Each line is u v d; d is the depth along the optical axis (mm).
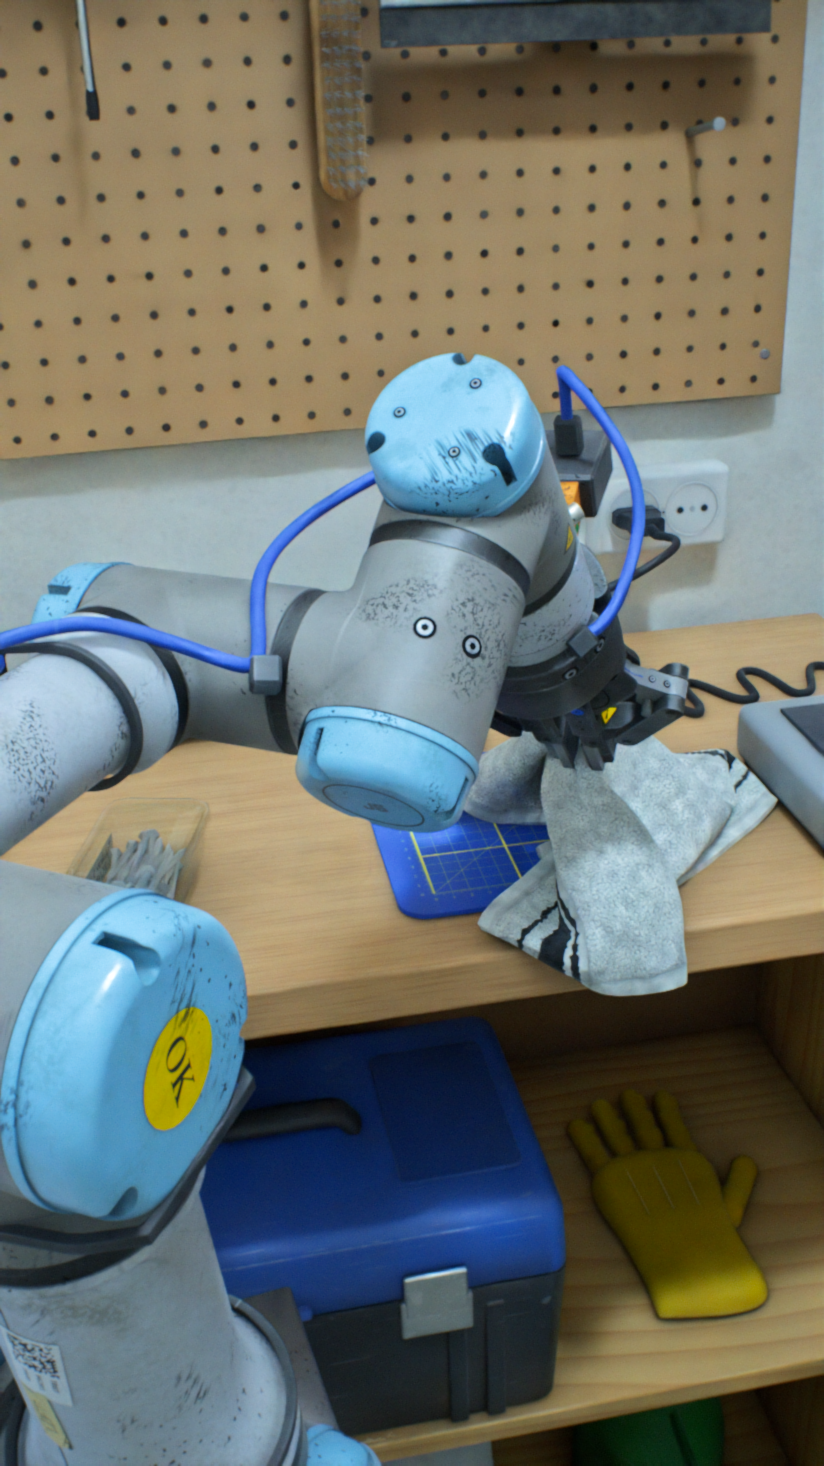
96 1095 302
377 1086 980
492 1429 948
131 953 320
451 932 758
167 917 325
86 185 903
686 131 956
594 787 760
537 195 958
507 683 617
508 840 834
